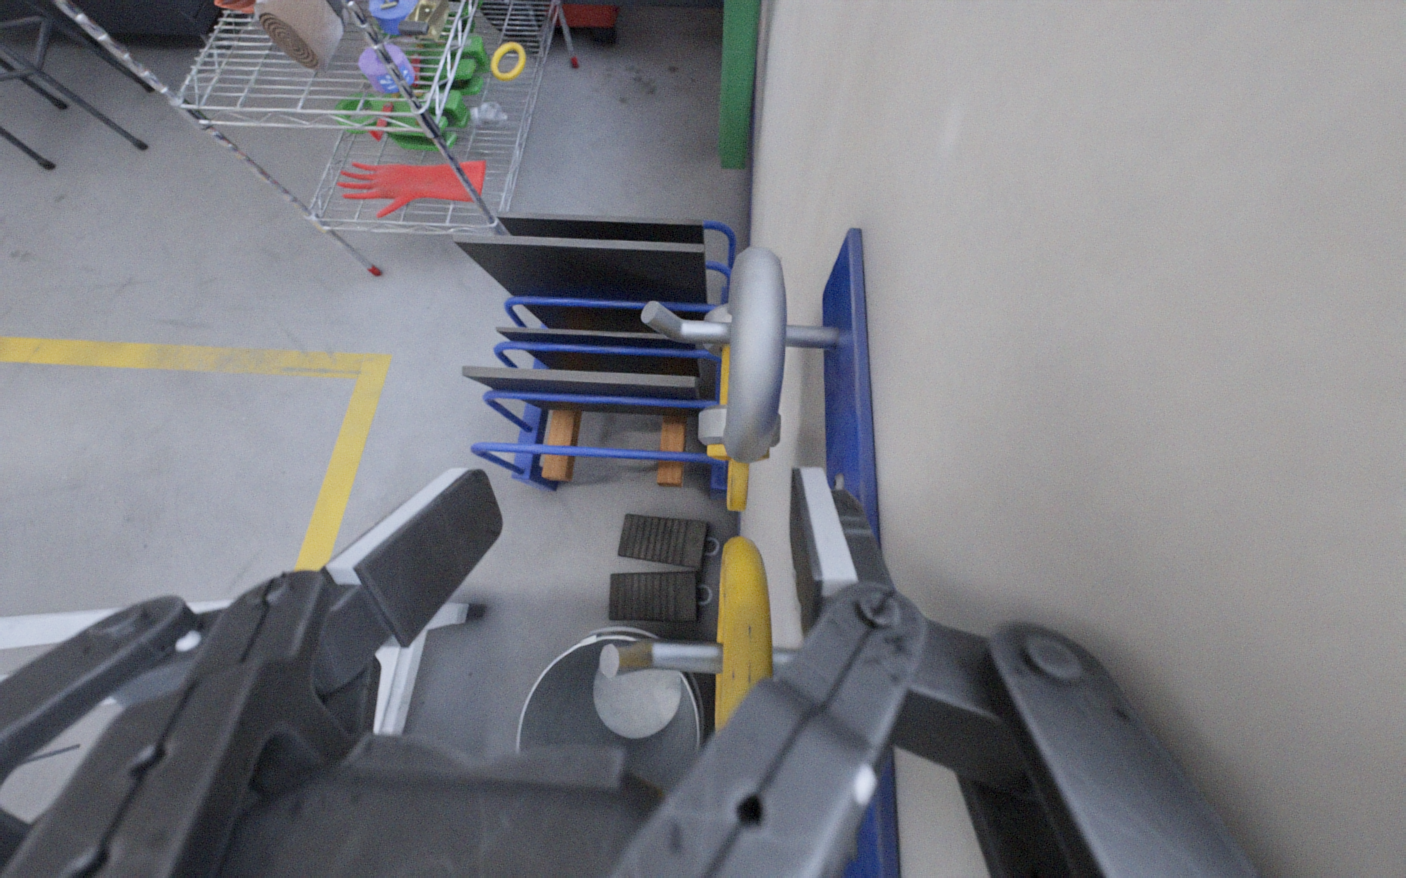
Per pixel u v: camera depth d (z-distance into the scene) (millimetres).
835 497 89
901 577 118
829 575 64
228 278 1193
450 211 997
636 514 991
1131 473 54
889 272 138
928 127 115
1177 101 50
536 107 1382
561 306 785
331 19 739
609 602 922
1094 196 61
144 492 1014
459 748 855
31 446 1050
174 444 1050
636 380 602
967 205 94
